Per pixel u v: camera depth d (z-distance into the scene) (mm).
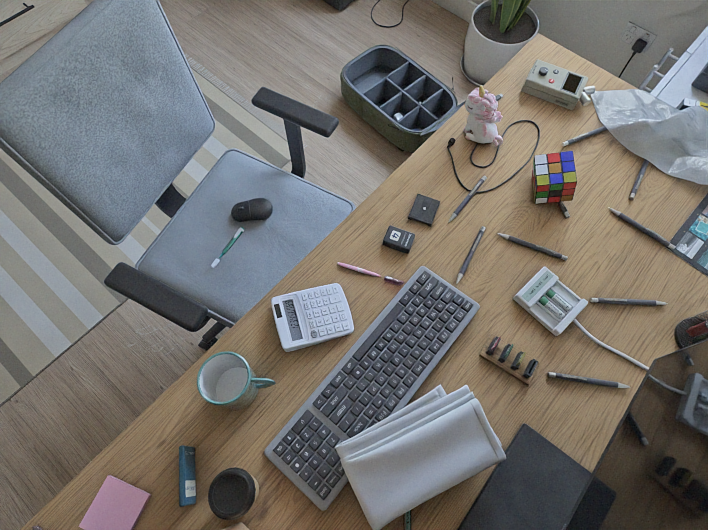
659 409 605
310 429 771
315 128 1138
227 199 1285
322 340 827
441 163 1010
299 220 1259
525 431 774
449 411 747
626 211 965
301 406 789
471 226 947
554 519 722
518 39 1885
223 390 803
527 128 1051
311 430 770
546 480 744
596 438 784
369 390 789
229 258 1211
